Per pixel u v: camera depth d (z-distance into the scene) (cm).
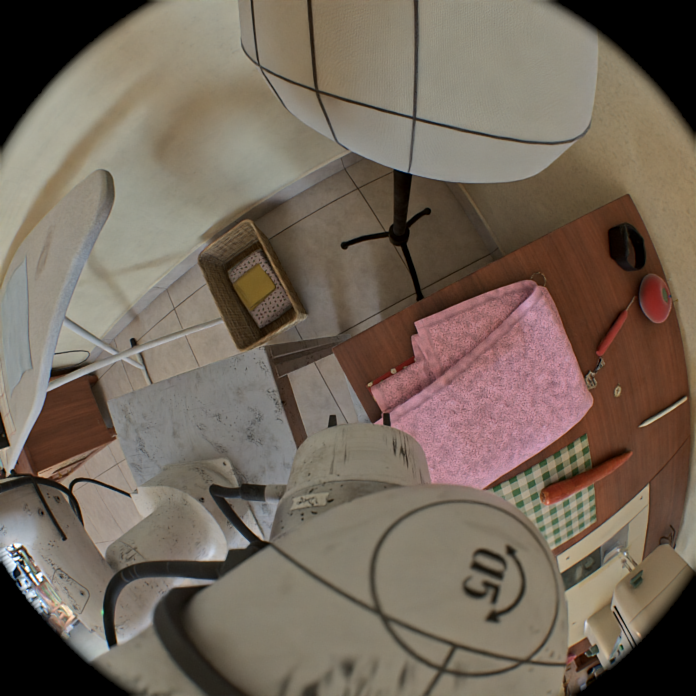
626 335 29.3
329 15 8.9
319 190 107.1
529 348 28.2
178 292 117.4
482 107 13.1
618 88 15.2
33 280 29.2
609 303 29.4
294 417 37.4
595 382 30.1
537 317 27.0
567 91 9.7
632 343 29.2
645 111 13.7
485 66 9.9
